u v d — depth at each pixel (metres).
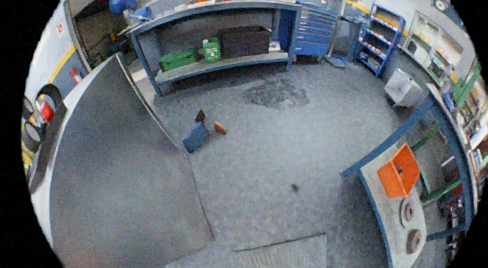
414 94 1.089
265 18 1.537
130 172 0.258
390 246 0.356
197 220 0.576
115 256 0.073
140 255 0.135
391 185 0.547
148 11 0.591
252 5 0.894
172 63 1.301
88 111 0.136
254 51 1.470
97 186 0.123
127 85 0.328
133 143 0.318
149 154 0.404
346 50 2.319
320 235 0.655
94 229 0.066
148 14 0.613
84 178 0.094
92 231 0.059
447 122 0.133
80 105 0.109
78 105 0.102
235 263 0.561
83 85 0.140
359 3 1.291
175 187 0.522
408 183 0.507
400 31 1.044
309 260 0.555
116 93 0.258
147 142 0.415
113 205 0.148
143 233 0.193
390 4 0.856
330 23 1.317
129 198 0.212
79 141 0.101
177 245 0.296
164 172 0.477
